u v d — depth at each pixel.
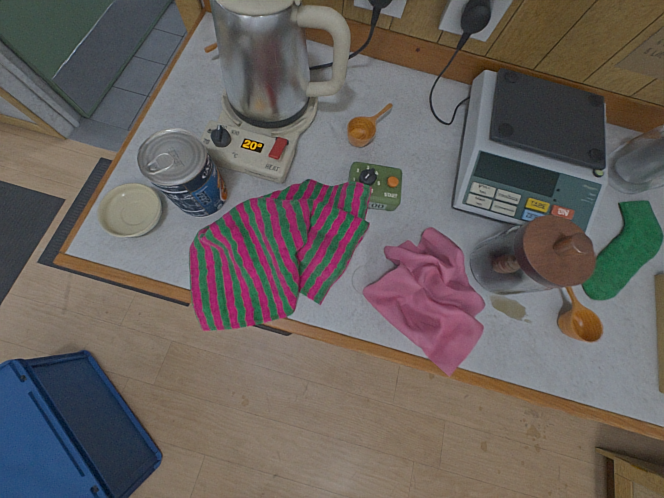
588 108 0.469
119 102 1.543
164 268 0.425
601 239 0.492
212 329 0.416
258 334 1.252
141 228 0.431
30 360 0.942
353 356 1.254
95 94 1.484
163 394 1.160
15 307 1.214
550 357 0.428
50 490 0.796
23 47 1.132
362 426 1.178
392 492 1.119
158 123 0.495
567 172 0.449
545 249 0.348
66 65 1.304
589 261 0.348
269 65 0.375
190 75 0.530
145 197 0.446
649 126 0.550
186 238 0.440
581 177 0.448
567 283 0.337
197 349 1.217
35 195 1.357
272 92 0.413
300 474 1.115
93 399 1.036
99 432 0.956
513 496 1.145
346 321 0.421
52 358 1.026
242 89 0.414
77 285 1.257
